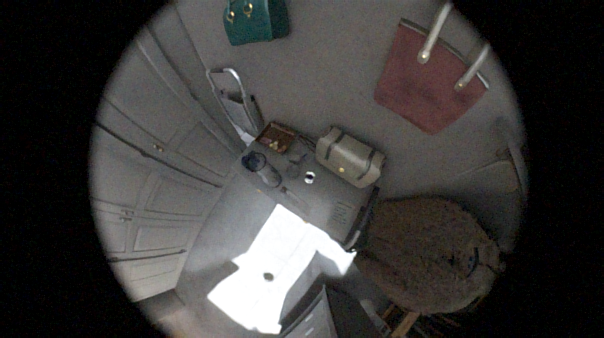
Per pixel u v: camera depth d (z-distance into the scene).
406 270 0.274
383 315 0.590
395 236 0.501
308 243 1.094
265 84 0.428
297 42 0.216
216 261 0.941
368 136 0.399
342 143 0.377
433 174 0.317
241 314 0.677
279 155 0.571
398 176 0.469
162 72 0.223
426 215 0.355
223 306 0.687
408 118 0.202
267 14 0.113
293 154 0.543
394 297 0.255
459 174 0.222
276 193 0.501
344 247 0.386
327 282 0.922
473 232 0.130
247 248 1.045
